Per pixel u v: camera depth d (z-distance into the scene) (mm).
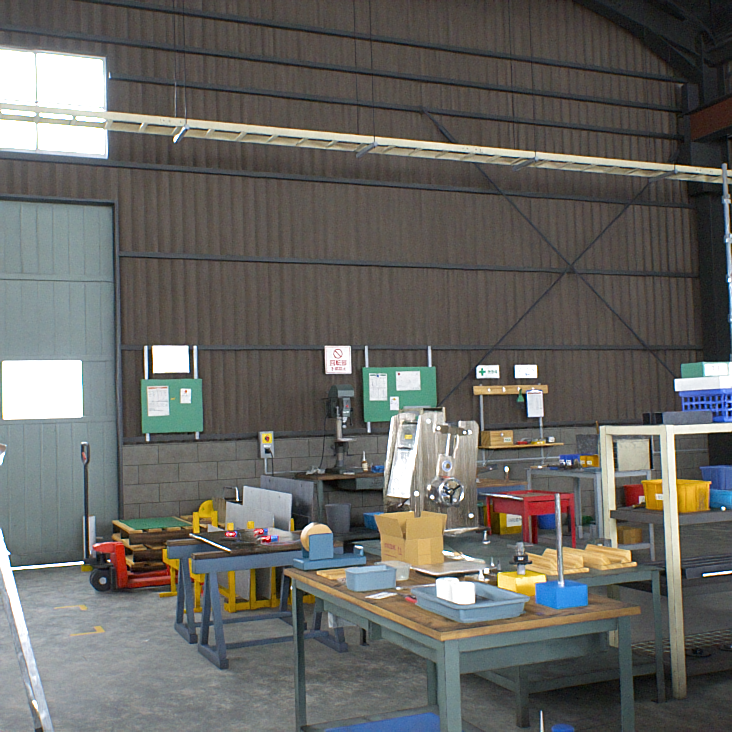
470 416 11544
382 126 11346
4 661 5730
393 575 3045
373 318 11122
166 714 4567
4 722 4525
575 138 12416
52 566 9634
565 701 4564
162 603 7446
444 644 2429
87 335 9954
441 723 2447
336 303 10980
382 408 10992
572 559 4556
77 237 9979
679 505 4722
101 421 9933
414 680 5017
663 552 9254
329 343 10897
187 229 10319
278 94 10741
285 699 4750
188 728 4344
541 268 11981
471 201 11728
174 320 10220
